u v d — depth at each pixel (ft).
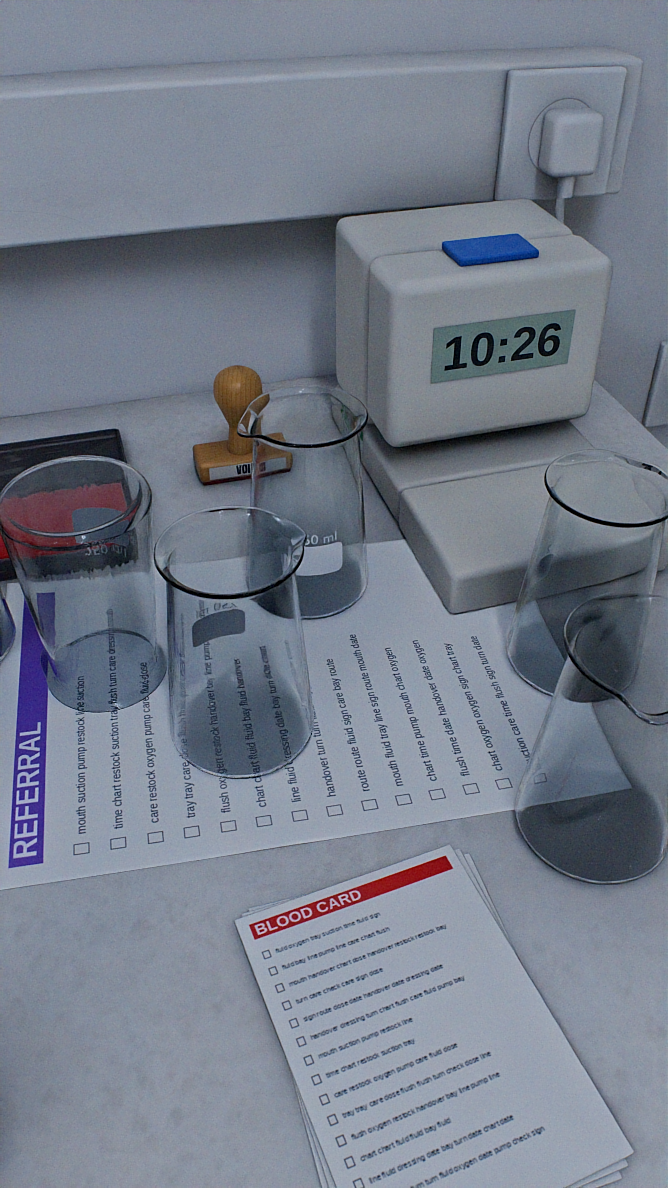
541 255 1.861
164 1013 1.222
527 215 2.029
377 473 2.083
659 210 2.512
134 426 2.316
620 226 2.510
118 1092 1.145
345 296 2.058
